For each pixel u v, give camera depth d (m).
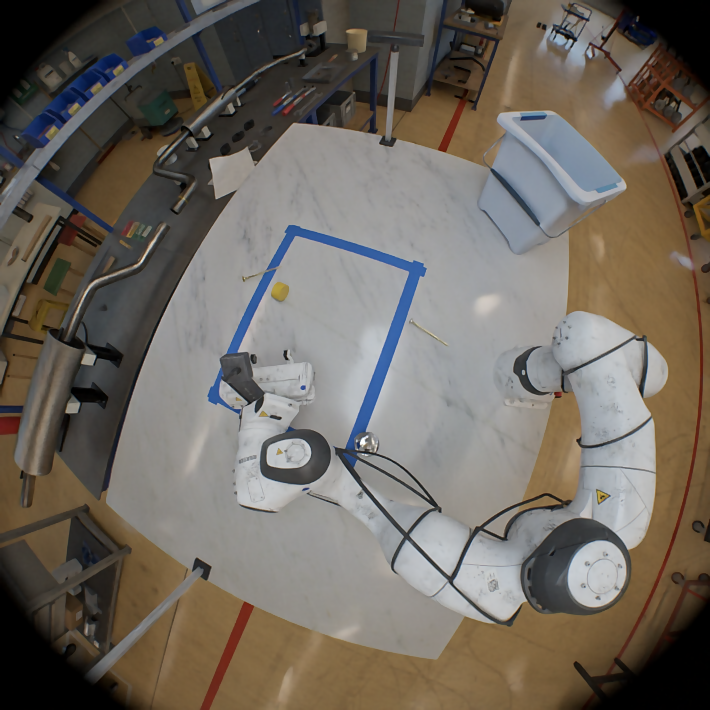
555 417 1.417
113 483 0.581
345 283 0.699
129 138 2.237
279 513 0.574
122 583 1.165
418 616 0.495
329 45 1.228
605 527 0.157
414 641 0.473
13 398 1.506
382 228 0.735
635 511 0.172
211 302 0.699
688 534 1.079
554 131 0.485
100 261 0.835
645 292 1.596
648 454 0.193
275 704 0.943
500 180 0.569
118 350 0.749
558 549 0.164
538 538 0.203
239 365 0.340
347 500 0.385
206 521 0.565
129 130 2.315
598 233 1.724
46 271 1.831
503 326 0.665
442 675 1.011
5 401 1.498
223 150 0.924
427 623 0.488
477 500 0.569
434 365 0.647
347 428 0.620
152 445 0.611
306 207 0.761
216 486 0.589
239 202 0.779
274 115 0.985
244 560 0.541
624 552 0.132
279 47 1.331
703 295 1.586
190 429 0.622
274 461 0.323
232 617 1.153
